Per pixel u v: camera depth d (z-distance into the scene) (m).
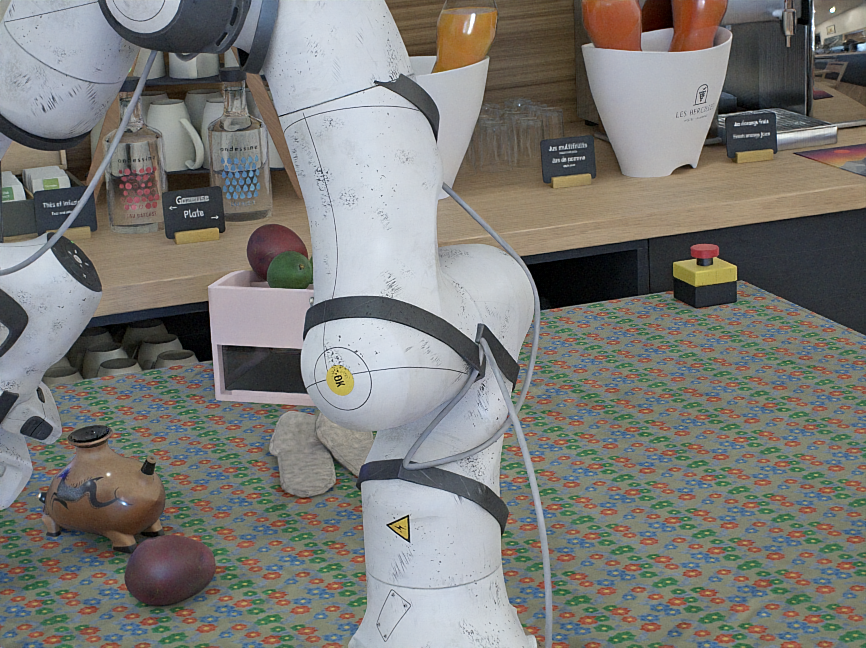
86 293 1.799
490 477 1.613
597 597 1.967
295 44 1.531
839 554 2.040
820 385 2.559
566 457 2.349
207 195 3.031
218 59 3.299
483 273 1.612
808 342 2.738
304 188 1.568
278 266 2.596
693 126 3.304
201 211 3.031
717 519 2.145
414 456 1.611
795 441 2.365
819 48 3.575
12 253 1.778
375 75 1.533
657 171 3.316
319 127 1.537
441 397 1.543
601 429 2.437
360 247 1.531
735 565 2.026
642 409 2.501
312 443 2.396
